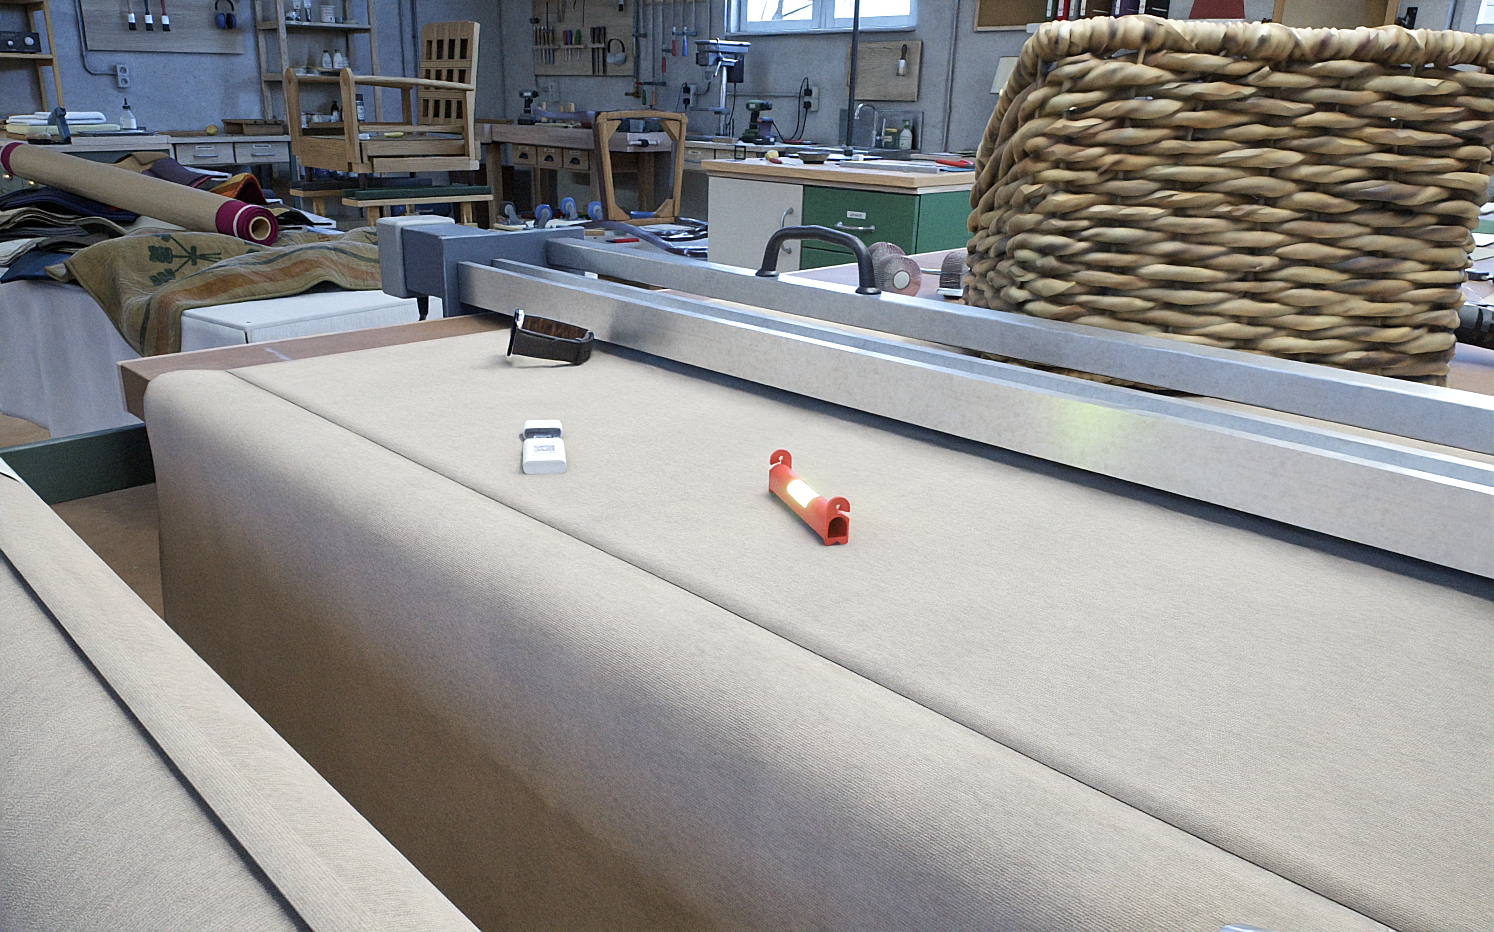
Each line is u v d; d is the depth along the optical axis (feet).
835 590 1.592
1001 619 1.516
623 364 2.901
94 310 7.084
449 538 1.727
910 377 2.278
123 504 9.892
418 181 20.544
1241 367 2.130
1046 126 2.516
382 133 24.912
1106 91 2.469
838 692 1.296
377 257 7.422
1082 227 2.567
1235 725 1.270
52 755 1.097
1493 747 1.232
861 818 1.134
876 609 1.536
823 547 1.744
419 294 3.758
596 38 24.852
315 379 2.674
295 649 2.200
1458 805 1.127
